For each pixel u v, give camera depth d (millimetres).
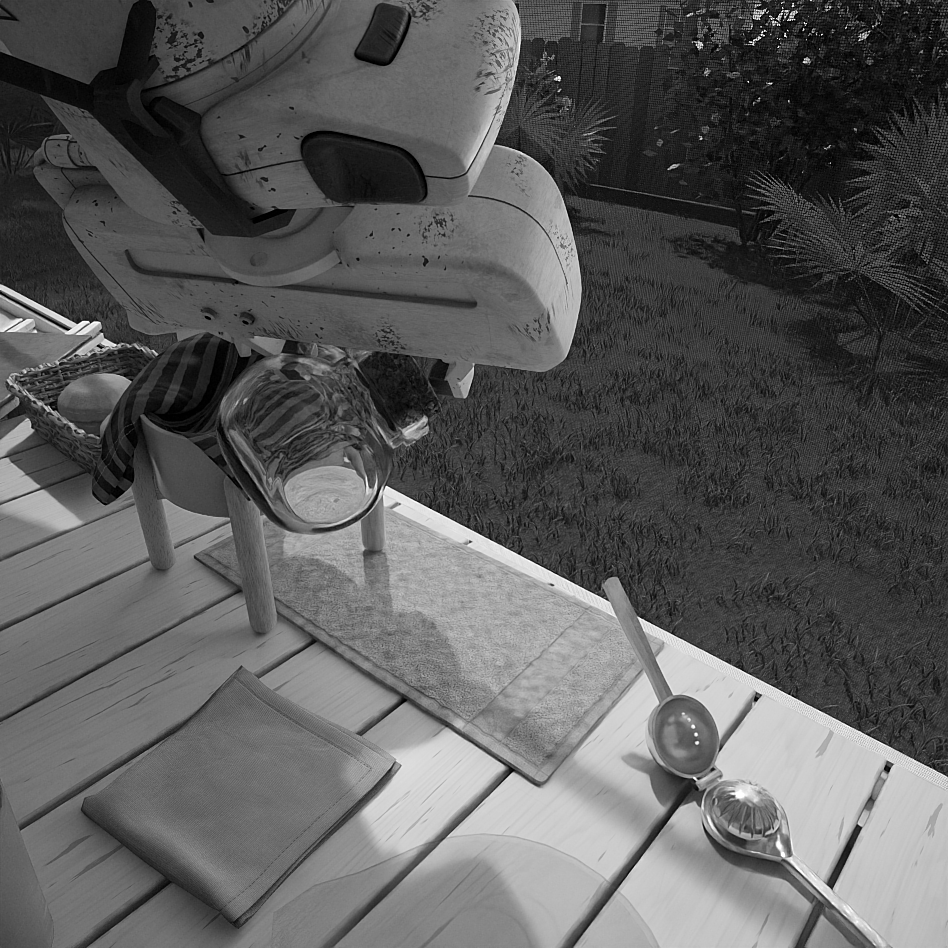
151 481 656
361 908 443
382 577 702
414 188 200
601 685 594
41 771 514
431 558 729
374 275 248
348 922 436
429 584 695
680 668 618
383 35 195
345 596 677
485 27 203
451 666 607
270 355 362
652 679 533
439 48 197
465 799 508
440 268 238
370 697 582
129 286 317
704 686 602
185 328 406
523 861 470
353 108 188
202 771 514
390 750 540
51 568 704
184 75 178
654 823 496
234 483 556
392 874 461
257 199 210
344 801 496
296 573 703
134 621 646
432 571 712
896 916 444
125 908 437
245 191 207
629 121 6827
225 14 173
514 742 544
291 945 422
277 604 665
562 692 587
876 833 492
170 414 632
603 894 455
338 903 444
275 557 723
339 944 423
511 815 498
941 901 452
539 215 250
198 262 292
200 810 489
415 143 187
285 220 228
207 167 201
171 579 696
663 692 532
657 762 517
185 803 493
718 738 532
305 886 452
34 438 918
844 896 454
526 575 711
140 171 204
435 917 438
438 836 486
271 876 450
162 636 632
